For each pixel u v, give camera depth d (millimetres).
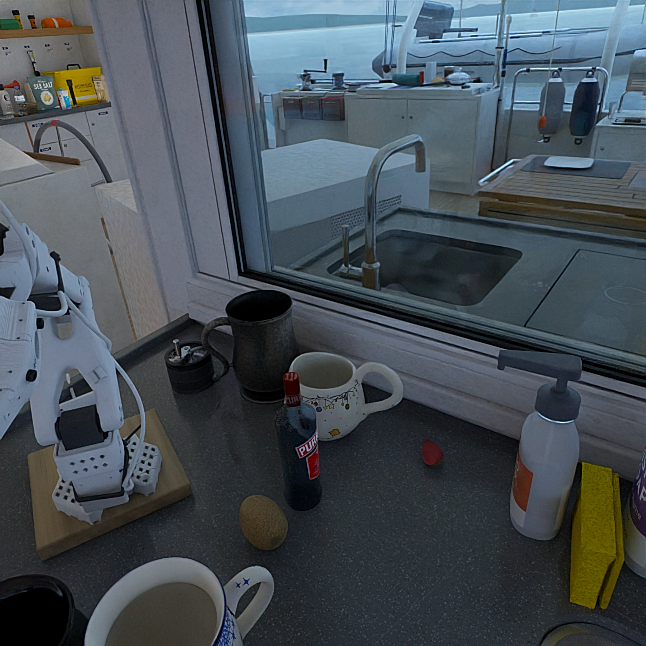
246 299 684
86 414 447
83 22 4216
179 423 655
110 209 1662
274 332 630
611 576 397
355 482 552
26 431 661
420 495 531
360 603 436
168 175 748
